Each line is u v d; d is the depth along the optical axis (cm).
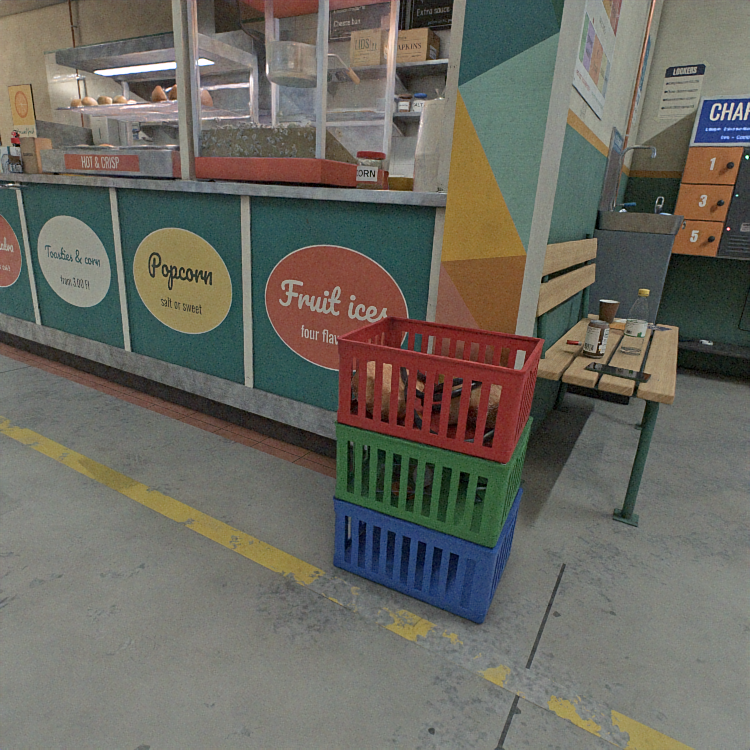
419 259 143.5
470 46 115.7
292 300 170.3
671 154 305.8
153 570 123.0
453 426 116.0
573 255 182.1
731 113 264.1
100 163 206.7
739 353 289.9
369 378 112.2
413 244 143.3
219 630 107.2
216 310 190.0
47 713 88.1
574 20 114.0
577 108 160.3
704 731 92.3
